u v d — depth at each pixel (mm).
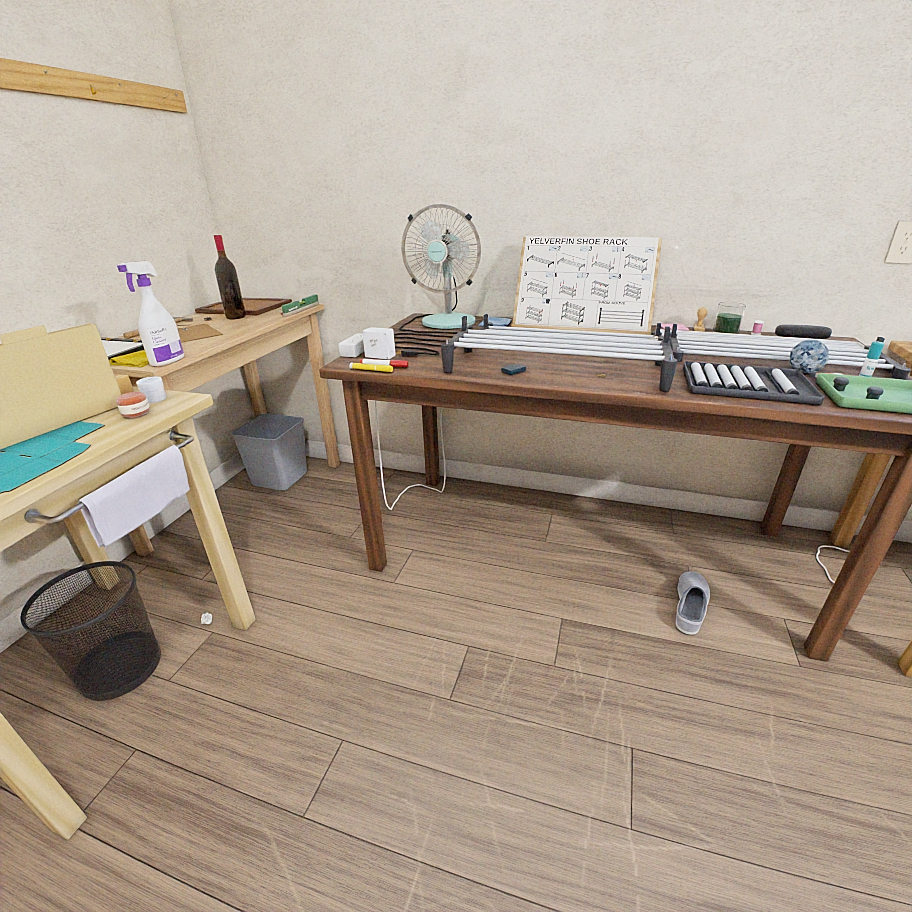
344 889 897
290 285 2019
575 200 1556
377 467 2321
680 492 1916
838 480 1716
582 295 1555
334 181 1759
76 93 1381
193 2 1604
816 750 1095
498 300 1788
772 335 1507
